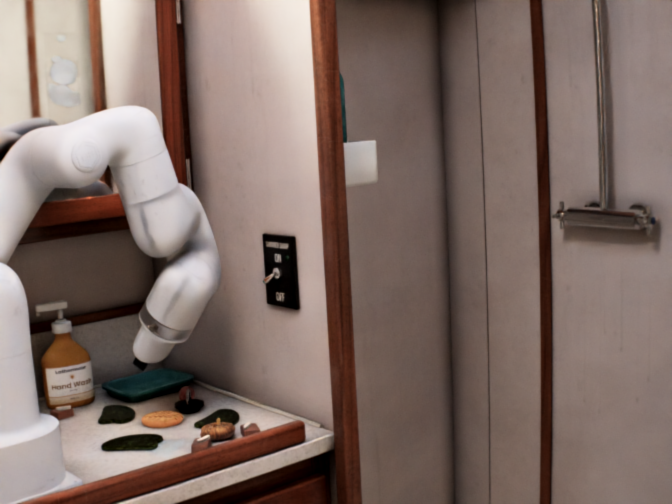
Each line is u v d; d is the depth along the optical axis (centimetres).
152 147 113.6
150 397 141.9
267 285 129.9
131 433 126.2
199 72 137.3
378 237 191.6
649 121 161.6
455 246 204.0
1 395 102.2
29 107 122.0
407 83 193.7
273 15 121.4
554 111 178.0
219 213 138.2
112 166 114.2
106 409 135.7
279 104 123.0
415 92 195.5
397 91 192.0
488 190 194.3
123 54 130.8
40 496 103.2
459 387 208.9
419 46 195.3
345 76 182.3
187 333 123.8
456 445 212.1
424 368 204.1
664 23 155.8
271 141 125.5
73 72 125.7
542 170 181.8
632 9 160.5
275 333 131.2
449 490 213.6
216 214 138.9
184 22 138.8
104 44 128.6
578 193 176.4
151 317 121.7
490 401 202.0
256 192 129.9
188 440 122.4
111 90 130.1
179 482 107.3
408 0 192.1
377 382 194.8
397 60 191.3
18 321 103.0
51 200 125.4
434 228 202.6
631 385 172.4
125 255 153.5
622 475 176.3
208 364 147.0
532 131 183.0
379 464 197.3
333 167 114.8
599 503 181.6
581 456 183.9
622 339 172.8
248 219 132.4
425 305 202.6
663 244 163.0
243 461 113.3
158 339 122.4
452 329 208.2
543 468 191.7
